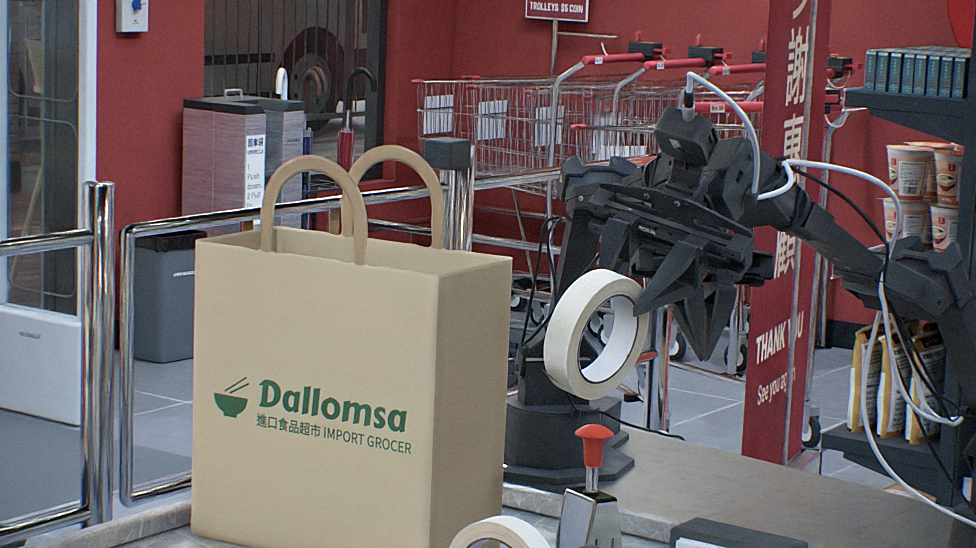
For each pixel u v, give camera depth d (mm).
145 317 6965
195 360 2124
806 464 5686
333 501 2060
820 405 6755
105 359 3613
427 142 4370
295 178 7314
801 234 2031
